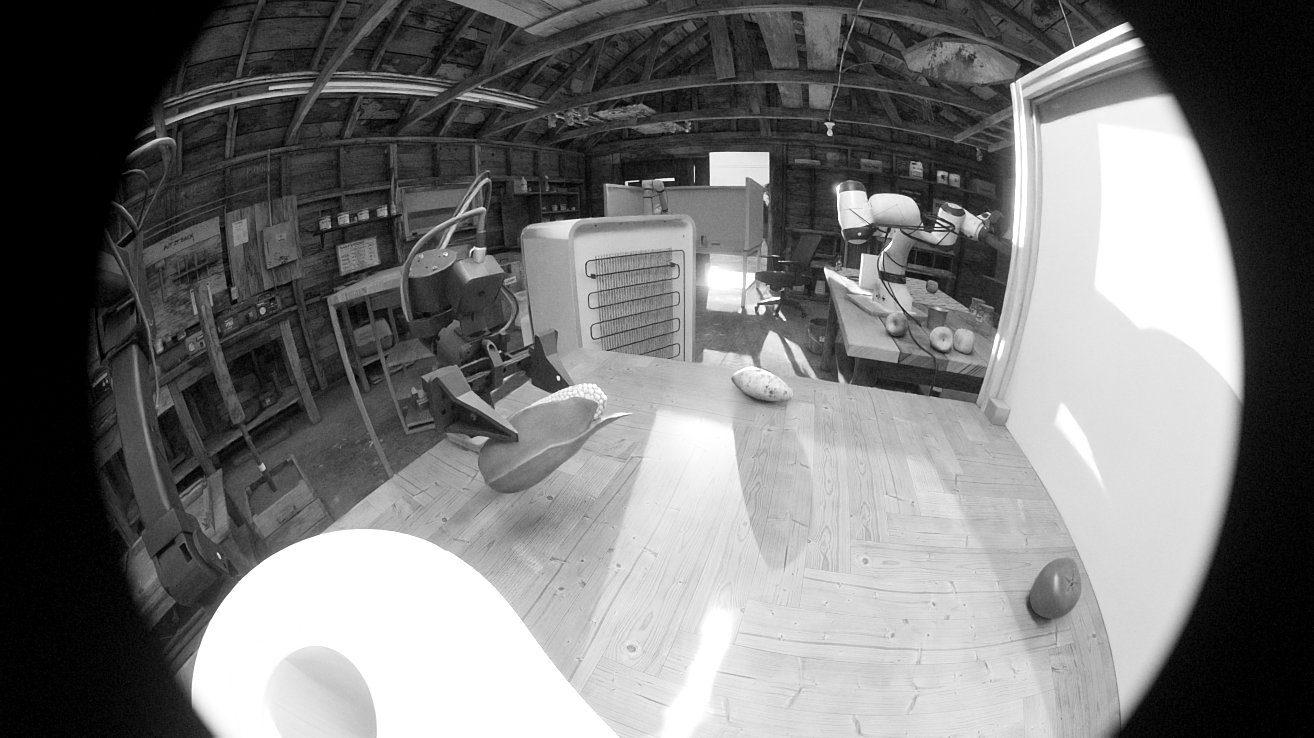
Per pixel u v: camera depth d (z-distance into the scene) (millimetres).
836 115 2968
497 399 2274
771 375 572
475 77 1841
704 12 1253
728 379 665
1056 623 135
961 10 1058
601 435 508
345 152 2021
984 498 323
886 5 873
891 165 3900
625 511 373
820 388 623
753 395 578
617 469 439
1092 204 193
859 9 952
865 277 1653
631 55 3464
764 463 441
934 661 170
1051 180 277
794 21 2735
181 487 703
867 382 1036
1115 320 182
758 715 169
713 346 3086
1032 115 260
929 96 1732
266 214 1425
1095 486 192
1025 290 395
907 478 386
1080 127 162
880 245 4368
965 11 1045
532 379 368
